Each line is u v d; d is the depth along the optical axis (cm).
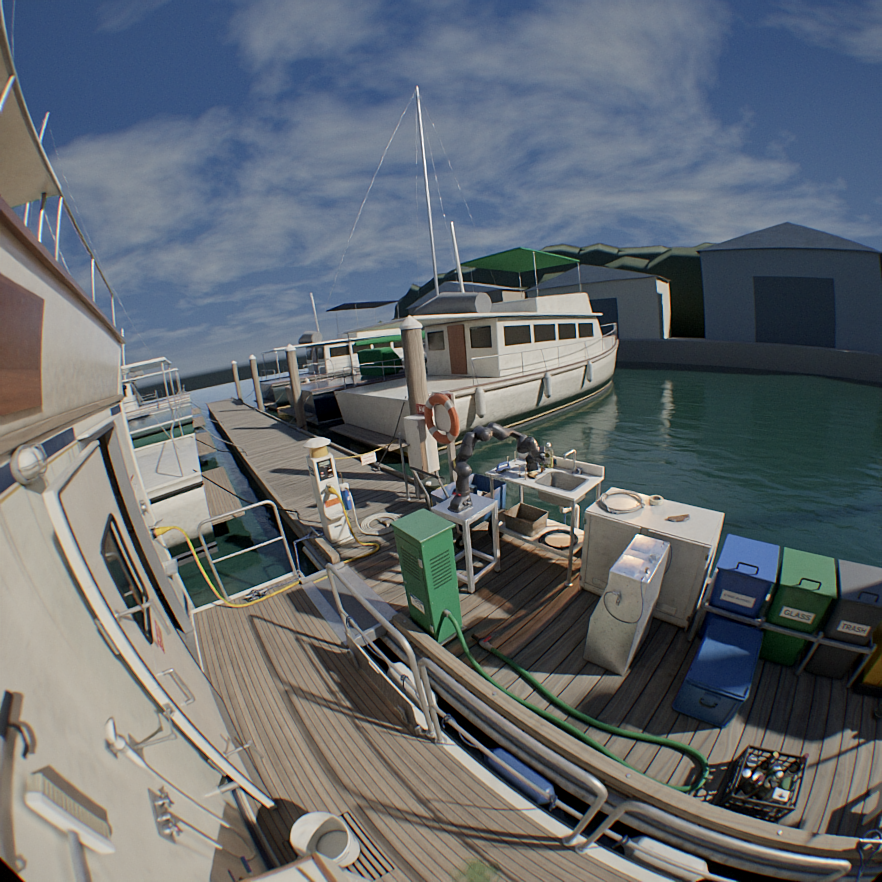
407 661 229.7
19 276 53.2
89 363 144.4
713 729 120.9
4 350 49.7
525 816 104.2
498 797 117.5
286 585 311.7
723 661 140.0
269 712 170.3
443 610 231.6
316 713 174.4
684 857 56.6
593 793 112.4
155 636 107.2
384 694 188.8
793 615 135.1
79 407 127.4
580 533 311.2
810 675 118.4
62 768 20.4
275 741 148.9
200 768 90.0
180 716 80.8
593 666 195.4
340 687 197.3
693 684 135.6
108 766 36.7
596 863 69.4
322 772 132.4
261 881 35.3
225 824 63.3
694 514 219.7
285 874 40.3
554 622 243.5
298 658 221.6
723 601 175.0
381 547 375.8
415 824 104.2
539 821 100.0
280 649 229.3
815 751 69.3
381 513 451.2
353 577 324.0
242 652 221.4
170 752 76.1
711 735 117.7
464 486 288.3
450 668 200.4
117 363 221.2
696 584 190.8
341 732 161.6
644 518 229.0
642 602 159.9
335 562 343.7
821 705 93.7
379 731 163.8
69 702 39.4
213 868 36.2
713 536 189.7
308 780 125.9
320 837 91.4
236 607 274.8
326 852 83.1
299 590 304.5
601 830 67.3
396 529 228.5
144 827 29.1
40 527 64.0
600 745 135.0
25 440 63.5
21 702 21.9
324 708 179.0
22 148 72.1
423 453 451.1
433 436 434.1
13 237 43.5
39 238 140.5
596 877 61.7
